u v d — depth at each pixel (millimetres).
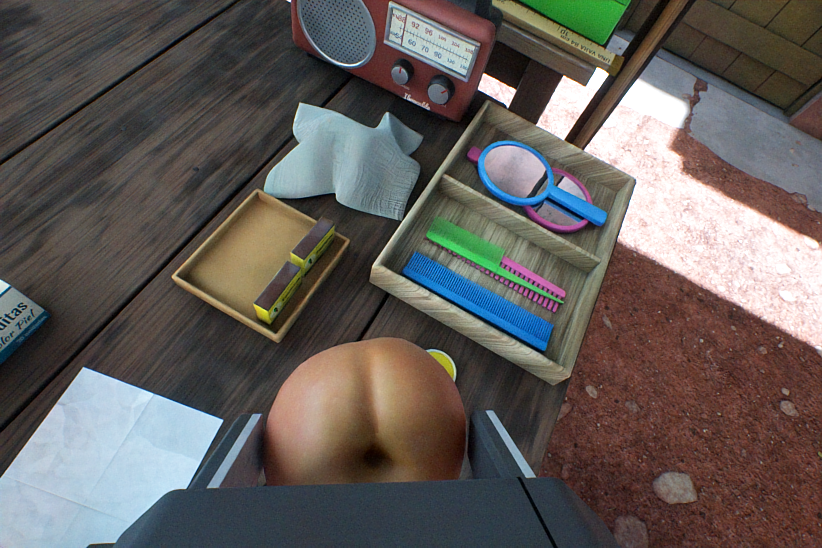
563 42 610
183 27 575
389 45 523
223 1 612
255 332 419
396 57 539
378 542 87
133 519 337
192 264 426
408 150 555
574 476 1123
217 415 380
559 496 102
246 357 407
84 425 357
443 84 526
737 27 1894
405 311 460
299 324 430
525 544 88
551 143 579
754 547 1133
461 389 434
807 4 1747
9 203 426
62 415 357
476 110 617
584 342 1300
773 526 1169
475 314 463
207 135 508
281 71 576
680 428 1240
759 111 2025
